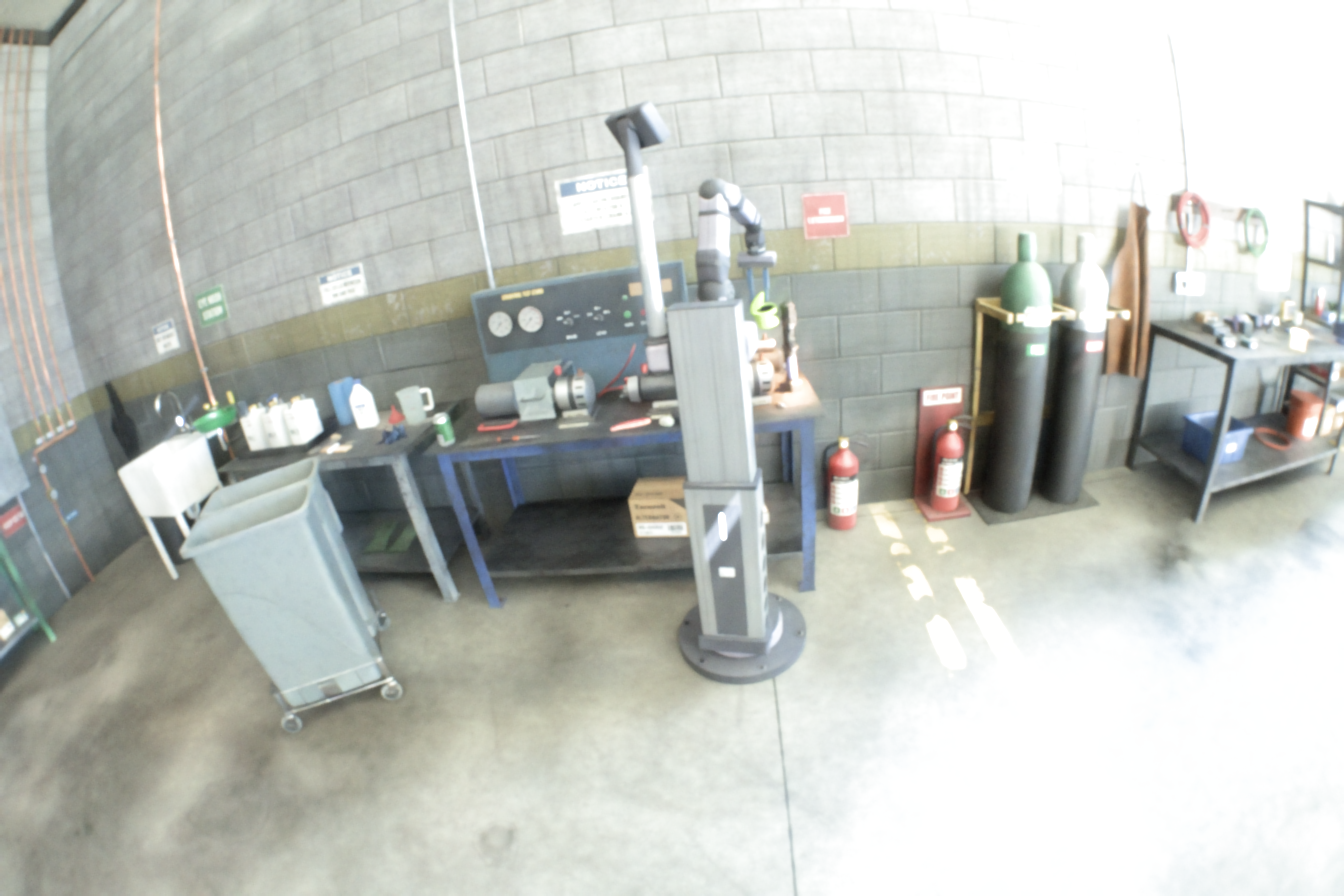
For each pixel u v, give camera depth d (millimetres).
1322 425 1814
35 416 2185
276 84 1950
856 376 2416
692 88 1968
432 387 2568
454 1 1818
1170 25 1433
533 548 2361
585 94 1998
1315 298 1843
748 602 1679
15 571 1682
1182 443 2147
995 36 1716
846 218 2136
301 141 2082
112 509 2977
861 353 2371
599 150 2095
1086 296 1899
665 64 1931
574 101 2012
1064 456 2216
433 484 2793
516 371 2340
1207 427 2106
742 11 1814
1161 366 2233
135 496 2346
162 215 2221
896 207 2100
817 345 2373
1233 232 1847
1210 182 1771
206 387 2662
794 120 1993
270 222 2251
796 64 1891
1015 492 2278
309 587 1518
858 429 2517
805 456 1910
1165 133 1729
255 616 1436
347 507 2909
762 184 2116
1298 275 1823
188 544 1305
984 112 1877
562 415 2086
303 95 1986
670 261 2181
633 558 2204
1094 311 1903
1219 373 2191
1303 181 1553
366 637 1734
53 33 1458
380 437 2227
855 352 2372
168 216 2199
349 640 1637
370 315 2436
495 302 2220
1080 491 2359
